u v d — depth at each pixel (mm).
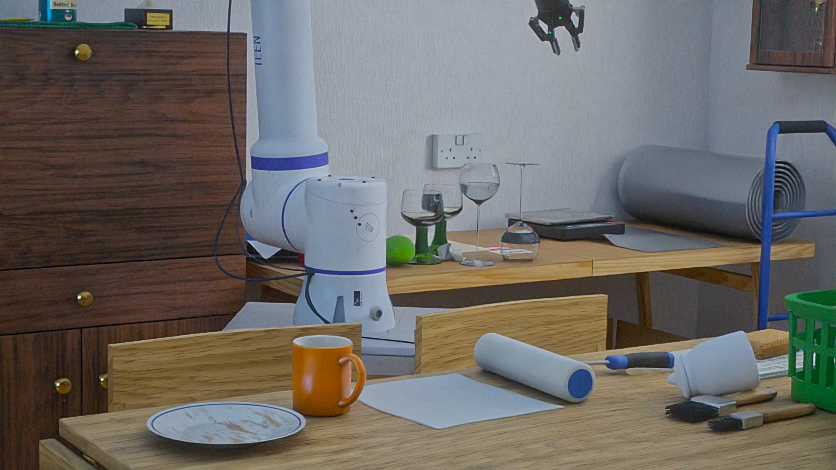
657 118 4308
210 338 2275
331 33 3694
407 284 3227
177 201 3099
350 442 1873
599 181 4221
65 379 2988
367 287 2840
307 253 2862
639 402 2111
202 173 3121
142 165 3047
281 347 2336
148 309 3096
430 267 3330
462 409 2046
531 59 4036
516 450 1856
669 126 4337
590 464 1803
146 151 3047
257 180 2979
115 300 3054
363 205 2814
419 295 3940
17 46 2876
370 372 2728
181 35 3055
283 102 2938
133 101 3018
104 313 3045
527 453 1844
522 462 1805
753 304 3885
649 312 4274
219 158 3138
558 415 2029
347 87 3739
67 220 2976
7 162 2895
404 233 3889
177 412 1931
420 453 1832
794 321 2133
